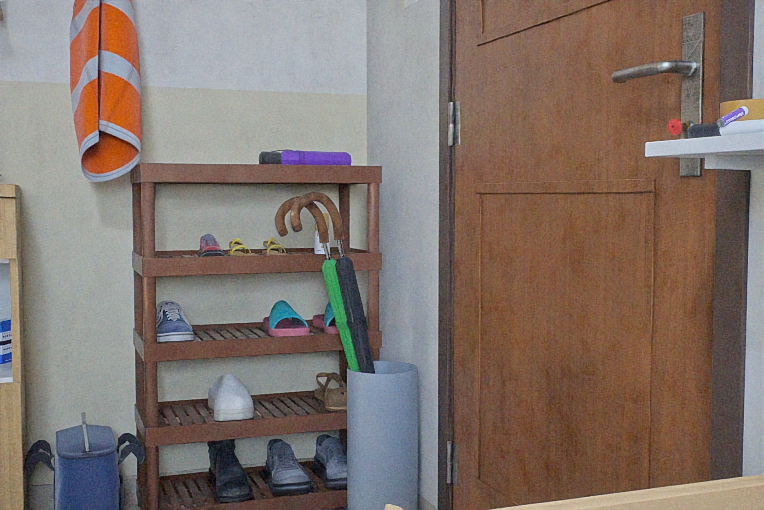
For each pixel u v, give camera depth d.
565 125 1.674
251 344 2.322
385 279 2.581
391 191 2.520
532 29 1.779
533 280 1.797
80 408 2.476
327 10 2.642
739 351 1.249
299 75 2.625
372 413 2.233
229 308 2.597
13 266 2.105
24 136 2.386
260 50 2.583
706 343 1.327
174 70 2.506
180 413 2.453
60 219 2.429
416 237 2.357
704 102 1.320
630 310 1.499
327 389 2.663
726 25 1.258
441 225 2.183
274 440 2.623
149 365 2.242
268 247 2.625
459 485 2.146
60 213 2.428
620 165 1.516
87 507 2.136
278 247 2.635
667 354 1.412
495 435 1.966
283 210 2.201
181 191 2.532
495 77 1.929
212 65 2.540
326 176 2.362
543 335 1.765
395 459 2.243
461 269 2.109
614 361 1.545
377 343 2.439
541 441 1.781
